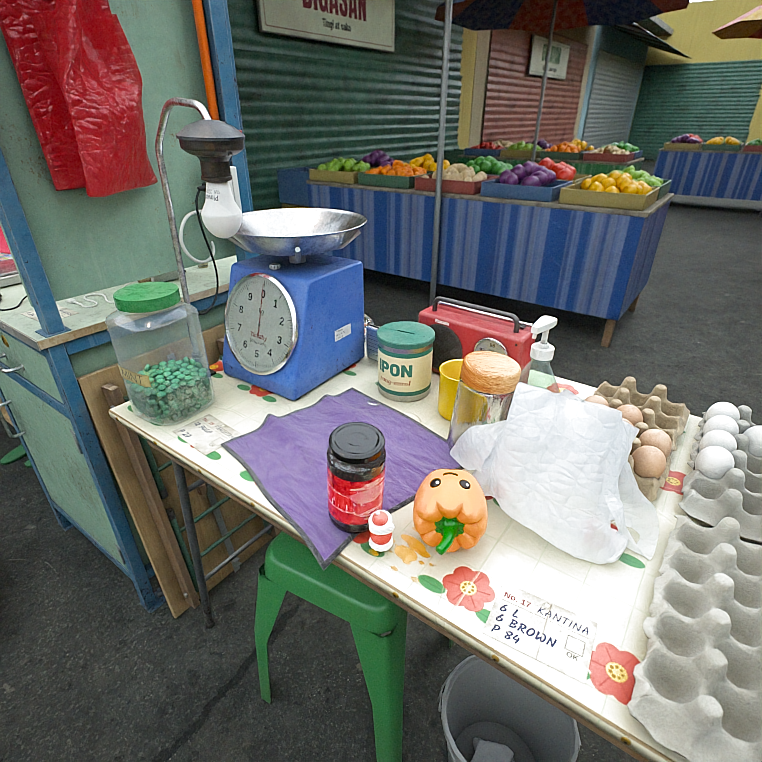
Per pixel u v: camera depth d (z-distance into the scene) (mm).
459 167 2956
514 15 5297
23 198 820
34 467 1407
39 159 822
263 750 995
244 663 1153
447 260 3065
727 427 700
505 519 618
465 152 5635
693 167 6450
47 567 1400
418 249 3161
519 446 558
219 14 925
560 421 550
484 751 969
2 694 1093
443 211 2945
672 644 469
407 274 3294
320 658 1163
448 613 502
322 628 1231
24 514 1587
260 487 669
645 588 528
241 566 1402
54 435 1127
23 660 1161
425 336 838
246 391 907
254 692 1095
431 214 3002
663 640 471
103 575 1375
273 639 1206
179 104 679
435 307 923
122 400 989
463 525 544
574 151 4975
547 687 440
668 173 6639
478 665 959
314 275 832
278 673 1132
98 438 1043
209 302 1149
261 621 946
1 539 1493
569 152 4987
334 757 984
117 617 1260
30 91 763
